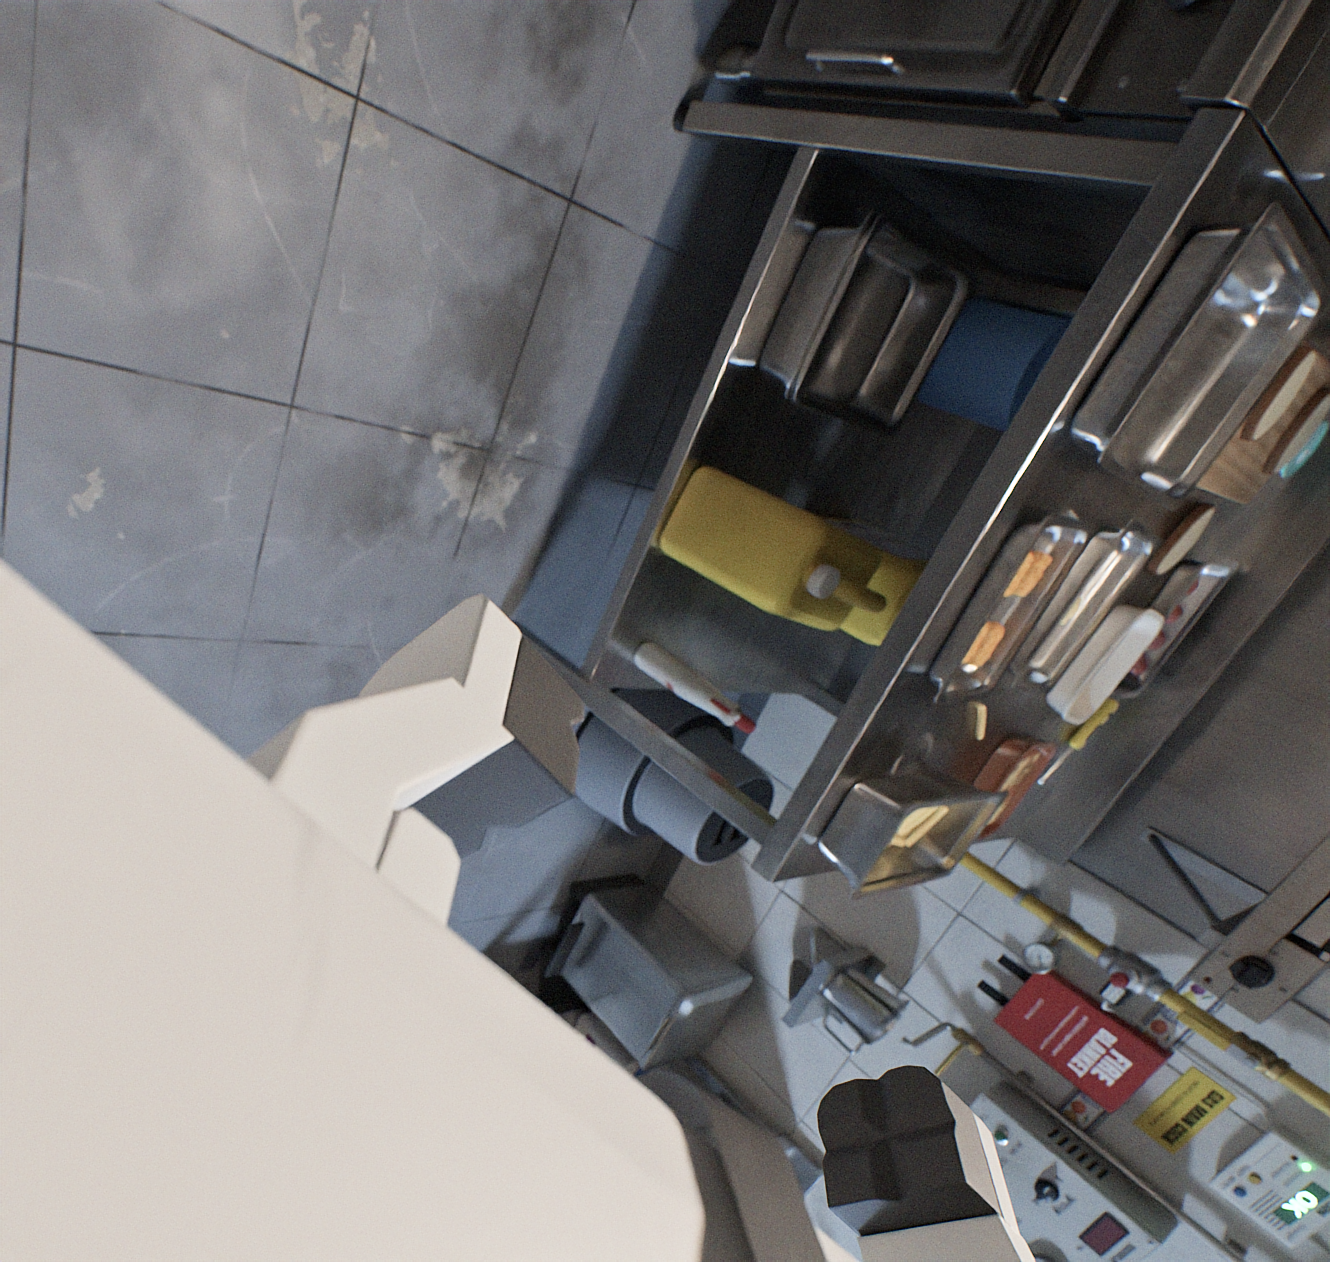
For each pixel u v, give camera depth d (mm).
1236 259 924
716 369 1465
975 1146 115
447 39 1238
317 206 1275
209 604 1555
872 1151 118
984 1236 110
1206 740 1762
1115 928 1905
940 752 1443
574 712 84
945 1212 112
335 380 1439
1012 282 1707
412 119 1274
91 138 1098
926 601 1170
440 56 1245
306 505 1542
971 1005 2151
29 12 1006
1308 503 1536
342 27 1167
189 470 1401
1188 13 955
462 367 1542
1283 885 1333
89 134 1095
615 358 1696
